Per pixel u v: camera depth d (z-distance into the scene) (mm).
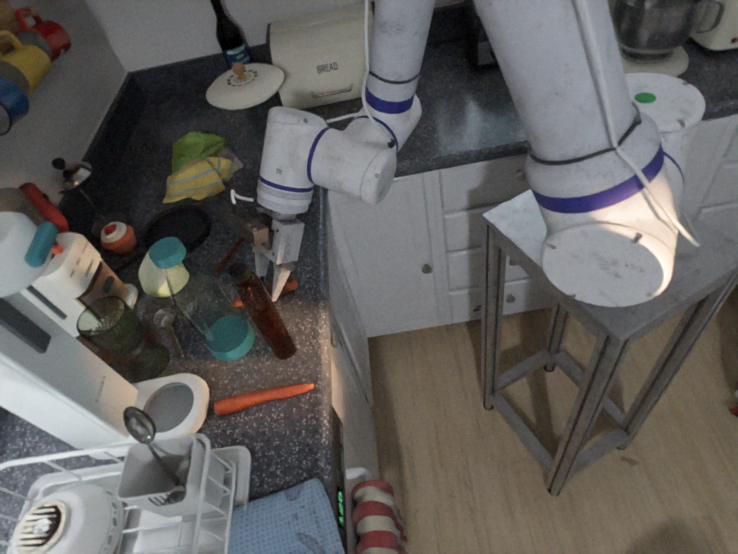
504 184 1286
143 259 1118
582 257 619
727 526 1360
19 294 634
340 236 1381
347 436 1077
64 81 1254
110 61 1491
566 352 1782
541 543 1408
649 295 622
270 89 1133
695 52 1289
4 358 593
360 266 1495
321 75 1373
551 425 1621
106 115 1398
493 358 1426
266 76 1154
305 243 1063
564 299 872
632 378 1678
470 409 1702
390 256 1472
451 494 1534
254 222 824
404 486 1573
